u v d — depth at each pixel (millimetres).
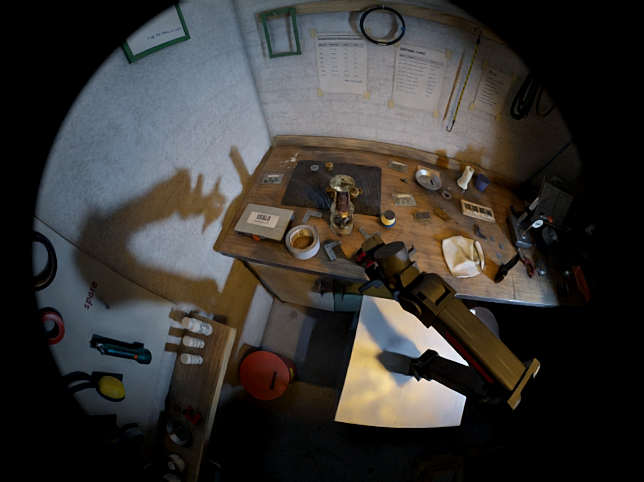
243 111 742
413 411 460
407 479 746
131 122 296
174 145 467
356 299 989
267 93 783
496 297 551
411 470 785
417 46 433
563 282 493
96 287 280
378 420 464
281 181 905
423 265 652
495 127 575
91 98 167
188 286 657
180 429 431
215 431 794
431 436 910
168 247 542
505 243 645
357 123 853
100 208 285
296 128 956
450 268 629
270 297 1506
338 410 497
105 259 317
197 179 613
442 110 640
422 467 717
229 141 724
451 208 754
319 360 1329
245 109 750
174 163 491
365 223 754
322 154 976
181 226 587
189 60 365
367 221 757
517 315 772
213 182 703
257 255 734
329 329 1432
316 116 869
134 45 183
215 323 642
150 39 209
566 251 557
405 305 331
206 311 776
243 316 1119
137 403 348
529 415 715
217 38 407
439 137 767
